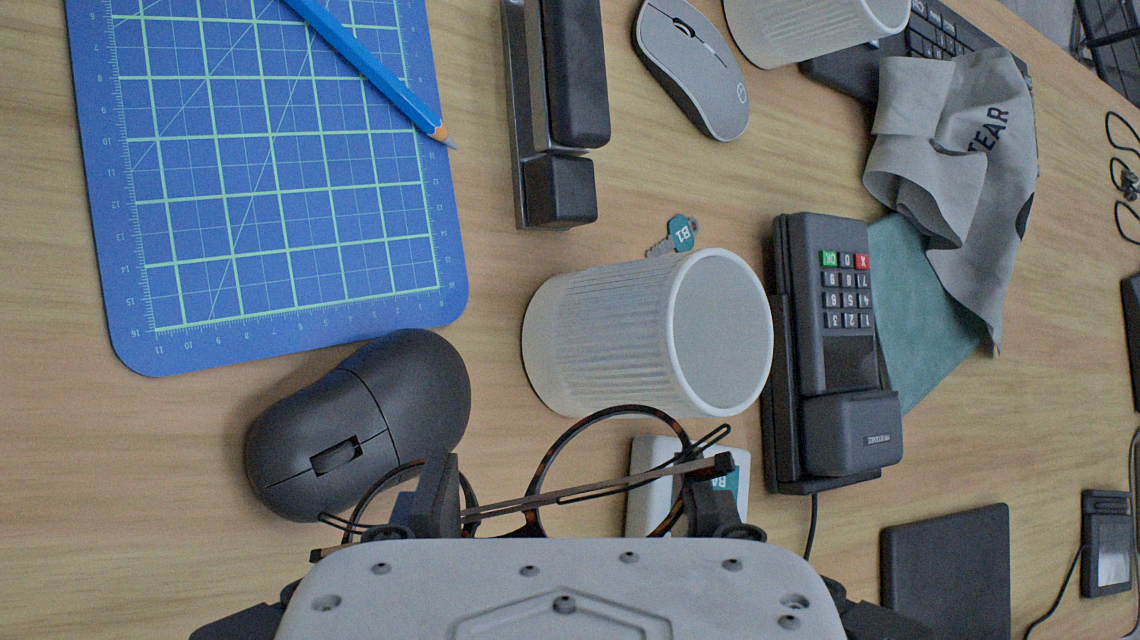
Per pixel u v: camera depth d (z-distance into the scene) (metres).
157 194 0.379
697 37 0.594
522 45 0.519
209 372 0.392
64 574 0.344
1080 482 1.063
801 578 0.177
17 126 0.345
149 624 0.364
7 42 0.344
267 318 0.409
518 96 0.514
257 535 0.399
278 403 0.393
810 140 0.716
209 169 0.395
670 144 0.604
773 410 0.635
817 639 0.160
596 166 0.558
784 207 0.684
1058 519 1.007
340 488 0.396
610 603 0.169
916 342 0.773
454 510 0.253
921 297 0.786
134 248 0.371
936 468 0.812
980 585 0.828
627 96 0.581
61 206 0.355
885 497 0.749
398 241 0.458
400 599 0.170
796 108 0.707
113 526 0.358
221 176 0.399
